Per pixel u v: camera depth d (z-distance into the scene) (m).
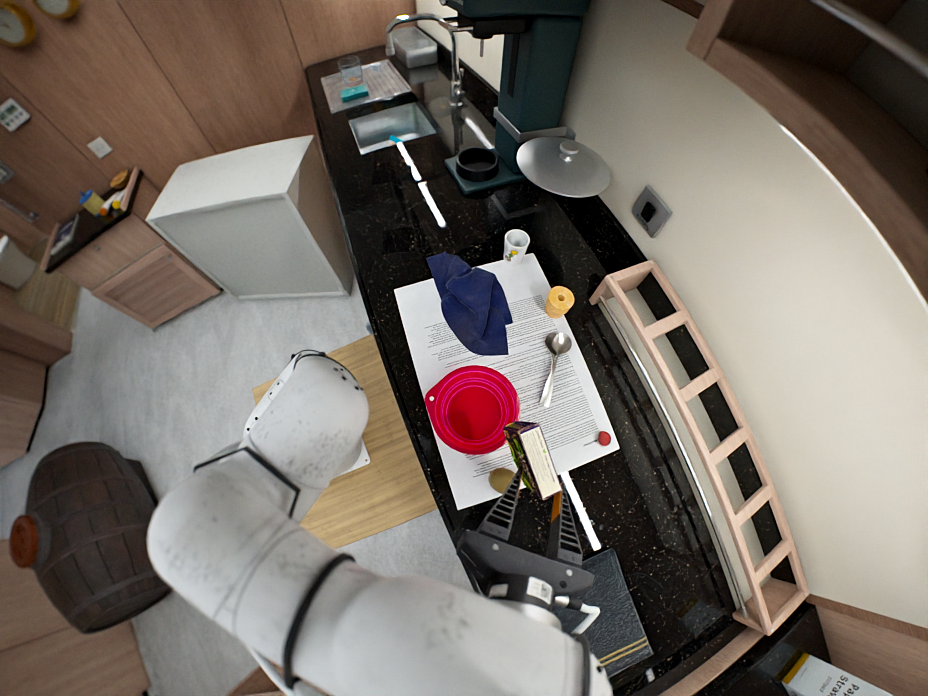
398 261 0.636
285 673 0.110
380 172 0.734
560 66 0.457
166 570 0.105
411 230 0.664
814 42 0.111
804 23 0.098
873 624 0.212
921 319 0.157
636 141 0.458
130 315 1.353
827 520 0.298
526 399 0.541
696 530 0.455
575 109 0.553
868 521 0.233
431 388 0.494
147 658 0.917
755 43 0.113
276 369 1.513
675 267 0.506
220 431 1.396
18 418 1.163
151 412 1.414
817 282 0.266
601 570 0.424
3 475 1.163
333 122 0.830
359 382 0.677
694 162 0.373
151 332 1.591
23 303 1.730
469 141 0.777
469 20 0.367
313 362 0.257
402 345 0.574
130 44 0.580
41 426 1.325
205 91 0.898
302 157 0.998
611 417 0.530
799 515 0.351
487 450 0.462
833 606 0.278
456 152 0.759
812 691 0.222
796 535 0.358
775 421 0.383
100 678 0.661
